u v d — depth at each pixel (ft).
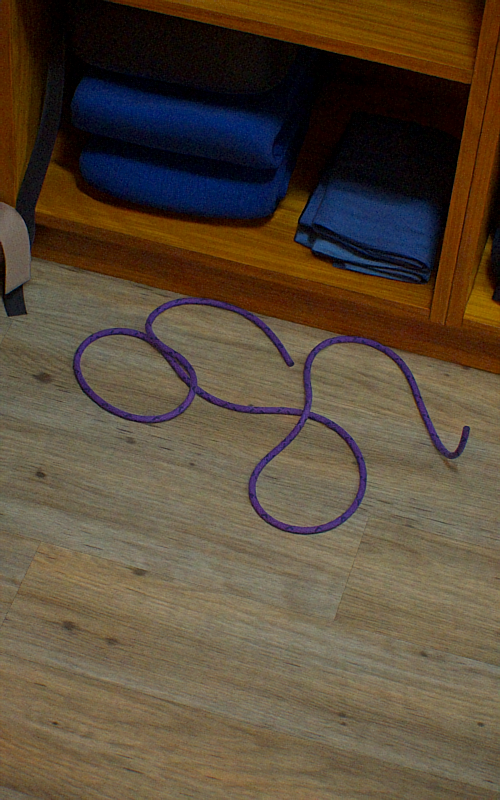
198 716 6.687
